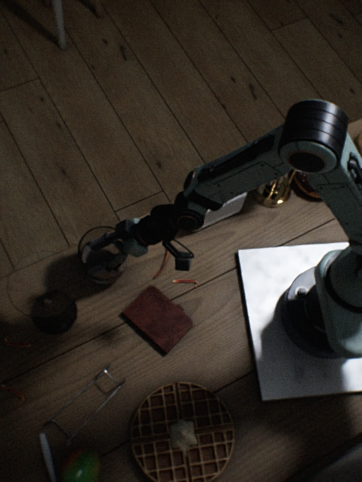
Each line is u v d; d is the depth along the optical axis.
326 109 0.633
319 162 0.635
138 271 1.148
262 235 1.207
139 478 0.991
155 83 2.323
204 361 1.085
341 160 0.654
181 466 0.989
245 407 1.057
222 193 0.797
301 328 1.068
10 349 1.061
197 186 0.802
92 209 2.063
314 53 2.469
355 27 2.556
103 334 1.089
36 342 1.071
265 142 0.684
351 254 0.923
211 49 2.425
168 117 2.260
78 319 1.096
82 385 1.046
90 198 2.081
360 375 1.088
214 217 1.172
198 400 1.038
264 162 0.698
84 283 1.127
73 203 2.066
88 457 0.937
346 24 2.558
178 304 1.114
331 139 0.624
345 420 1.065
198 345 1.097
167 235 0.896
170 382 1.063
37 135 2.170
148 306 1.107
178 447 1.000
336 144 0.628
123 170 2.142
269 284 1.148
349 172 0.671
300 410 1.064
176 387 1.050
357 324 0.934
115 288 1.129
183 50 2.408
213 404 1.043
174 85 2.328
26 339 1.071
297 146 0.628
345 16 2.578
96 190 2.096
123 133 2.210
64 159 2.138
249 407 1.058
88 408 1.031
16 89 2.247
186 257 0.952
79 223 2.036
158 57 2.380
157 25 2.452
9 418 1.011
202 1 2.534
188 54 2.402
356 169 0.669
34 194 2.066
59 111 2.224
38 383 1.041
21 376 1.043
